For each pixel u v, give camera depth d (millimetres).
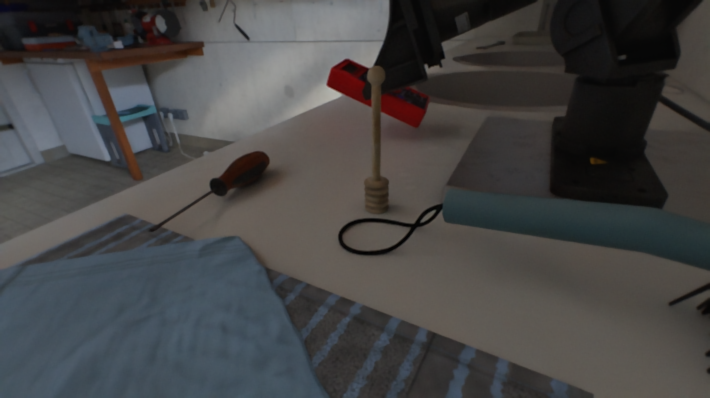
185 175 363
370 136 451
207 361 157
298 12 2187
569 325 175
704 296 188
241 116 2826
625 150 281
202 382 148
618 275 205
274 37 2347
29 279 214
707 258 142
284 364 154
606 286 198
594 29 252
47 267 223
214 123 3007
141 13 2429
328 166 369
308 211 287
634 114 269
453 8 357
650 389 145
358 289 204
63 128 2977
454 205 200
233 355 159
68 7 2965
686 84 629
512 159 321
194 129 3162
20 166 2949
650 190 238
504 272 211
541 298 192
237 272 211
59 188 2542
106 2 2847
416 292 200
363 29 2055
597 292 194
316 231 260
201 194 323
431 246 238
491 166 309
